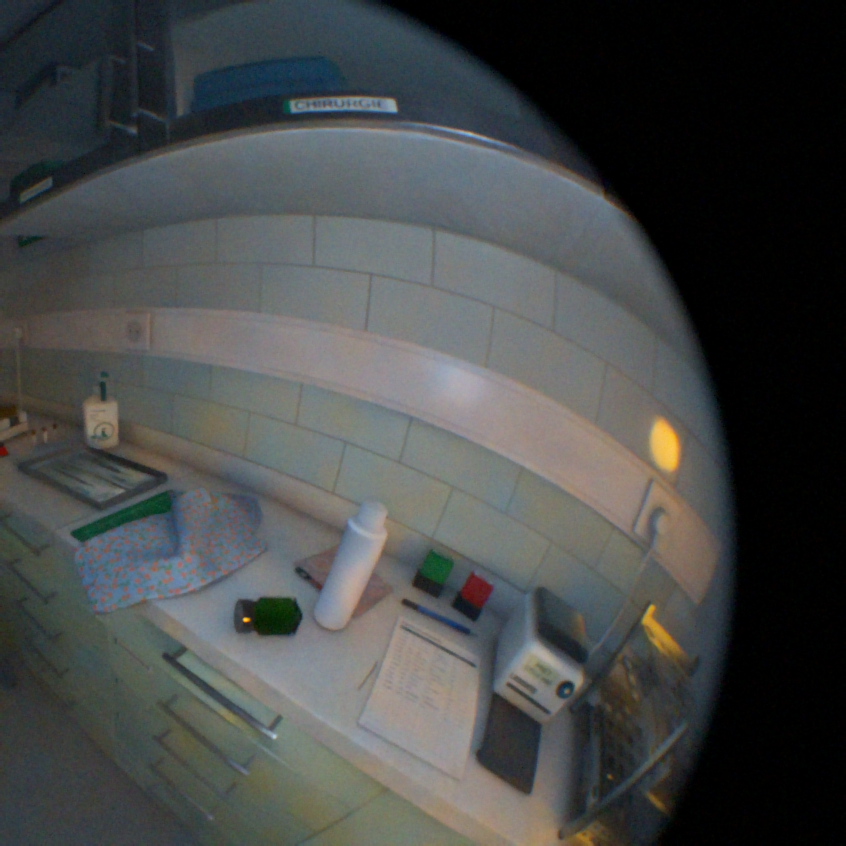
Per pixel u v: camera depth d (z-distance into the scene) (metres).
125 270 0.720
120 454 0.901
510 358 0.274
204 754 0.588
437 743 0.268
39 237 0.866
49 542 0.642
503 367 0.290
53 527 0.624
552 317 0.185
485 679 0.320
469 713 0.286
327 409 0.551
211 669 0.478
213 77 0.168
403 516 0.516
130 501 0.697
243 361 0.592
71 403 1.098
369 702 0.327
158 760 0.759
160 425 0.867
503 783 0.202
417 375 0.380
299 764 0.409
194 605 0.468
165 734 0.637
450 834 0.233
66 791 1.031
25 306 1.063
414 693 0.326
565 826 0.107
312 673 0.371
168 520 0.605
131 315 0.716
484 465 0.373
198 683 0.450
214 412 0.736
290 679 0.367
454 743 0.262
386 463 0.507
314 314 0.486
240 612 0.414
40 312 1.019
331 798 0.380
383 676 0.352
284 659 0.390
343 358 0.457
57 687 1.122
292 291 0.491
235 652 0.403
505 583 0.387
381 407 0.476
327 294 0.451
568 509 0.270
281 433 0.641
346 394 0.481
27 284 1.004
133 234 0.650
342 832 0.381
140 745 0.799
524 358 0.255
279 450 0.660
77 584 0.686
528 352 0.246
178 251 0.602
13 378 1.308
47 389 1.165
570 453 0.229
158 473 0.777
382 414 0.479
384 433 0.490
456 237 0.241
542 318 0.201
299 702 0.342
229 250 0.528
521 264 0.182
